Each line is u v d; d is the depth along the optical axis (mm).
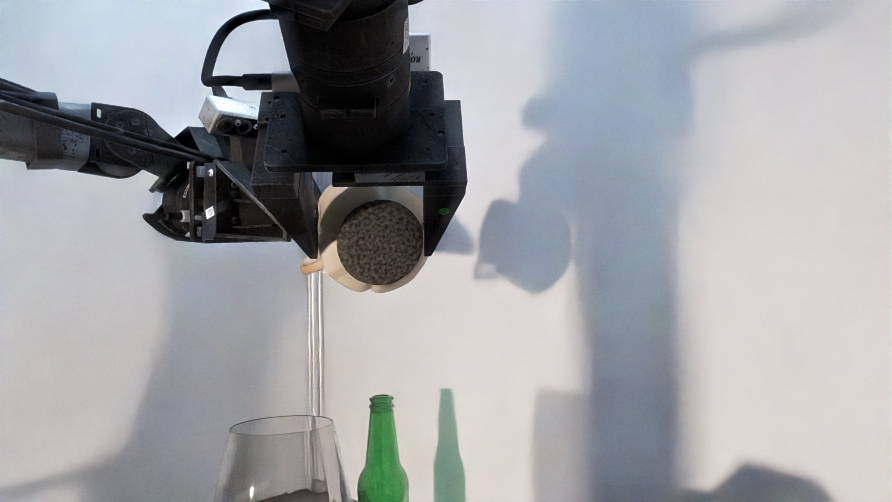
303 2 241
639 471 554
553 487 628
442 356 769
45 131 505
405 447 821
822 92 450
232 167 510
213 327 901
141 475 821
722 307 501
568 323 620
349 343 939
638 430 556
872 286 422
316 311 995
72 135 521
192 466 866
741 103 495
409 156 333
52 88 790
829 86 447
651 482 544
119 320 819
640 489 552
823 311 445
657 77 553
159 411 843
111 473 798
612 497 574
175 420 856
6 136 490
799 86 462
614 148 586
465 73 754
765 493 471
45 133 505
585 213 609
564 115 634
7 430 729
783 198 468
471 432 724
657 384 543
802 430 452
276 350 964
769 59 479
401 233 426
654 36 557
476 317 724
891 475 410
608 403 581
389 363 856
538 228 655
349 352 938
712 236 509
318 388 990
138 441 822
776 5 477
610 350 581
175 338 865
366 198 417
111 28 843
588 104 611
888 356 414
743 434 485
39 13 787
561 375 625
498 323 696
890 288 414
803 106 460
